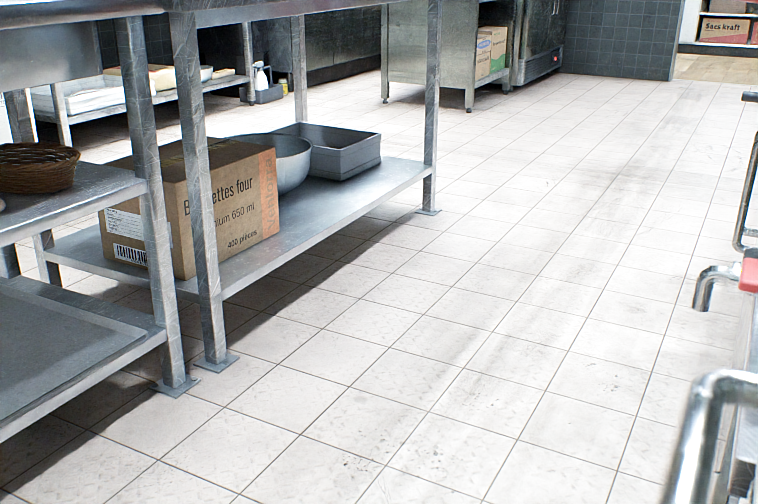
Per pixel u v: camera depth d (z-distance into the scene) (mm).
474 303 2153
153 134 1501
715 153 3731
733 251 2528
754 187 3204
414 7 4537
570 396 1709
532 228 2728
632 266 2406
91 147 3798
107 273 1899
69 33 1358
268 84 5061
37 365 1492
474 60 4479
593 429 1592
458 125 4294
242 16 1662
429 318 2065
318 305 2137
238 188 1930
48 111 3652
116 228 1884
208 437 1562
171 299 1647
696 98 5089
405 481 1435
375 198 2426
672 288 2252
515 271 2366
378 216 2843
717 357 1874
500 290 2235
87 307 1753
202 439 1555
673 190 3161
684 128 4244
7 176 1394
